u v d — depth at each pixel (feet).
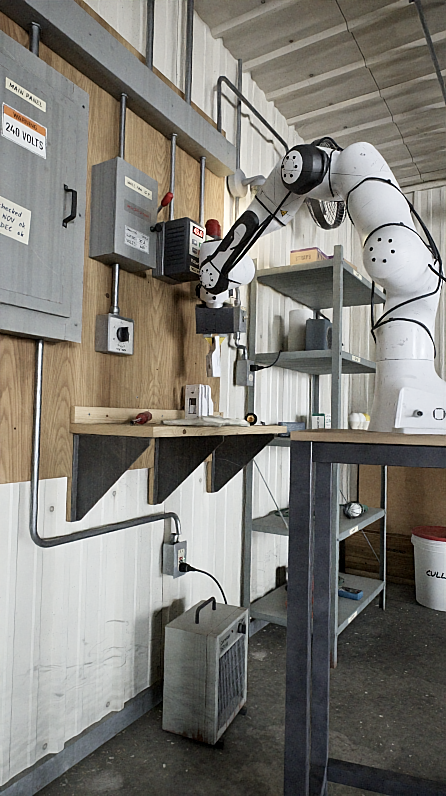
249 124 7.191
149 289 5.272
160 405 5.428
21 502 4.124
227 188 6.811
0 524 3.964
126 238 4.504
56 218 3.834
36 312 3.729
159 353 5.412
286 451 8.260
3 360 3.844
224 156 6.046
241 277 4.738
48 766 4.267
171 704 4.891
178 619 5.128
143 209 4.697
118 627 5.021
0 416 3.824
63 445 4.328
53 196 3.810
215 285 4.589
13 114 3.519
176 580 5.877
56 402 4.265
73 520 4.402
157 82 4.991
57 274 3.843
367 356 10.961
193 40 6.124
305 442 2.896
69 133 3.944
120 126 4.757
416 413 3.085
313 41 6.540
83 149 4.107
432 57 6.671
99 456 4.302
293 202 4.144
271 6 6.014
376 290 7.948
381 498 8.500
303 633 2.858
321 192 3.783
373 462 2.787
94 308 4.625
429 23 6.268
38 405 4.035
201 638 4.792
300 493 2.893
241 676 5.405
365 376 10.967
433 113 8.097
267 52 6.831
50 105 3.785
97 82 4.609
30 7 3.773
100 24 4.680
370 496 10.605
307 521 2.876
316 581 3.970
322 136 8.815
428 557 8.497
